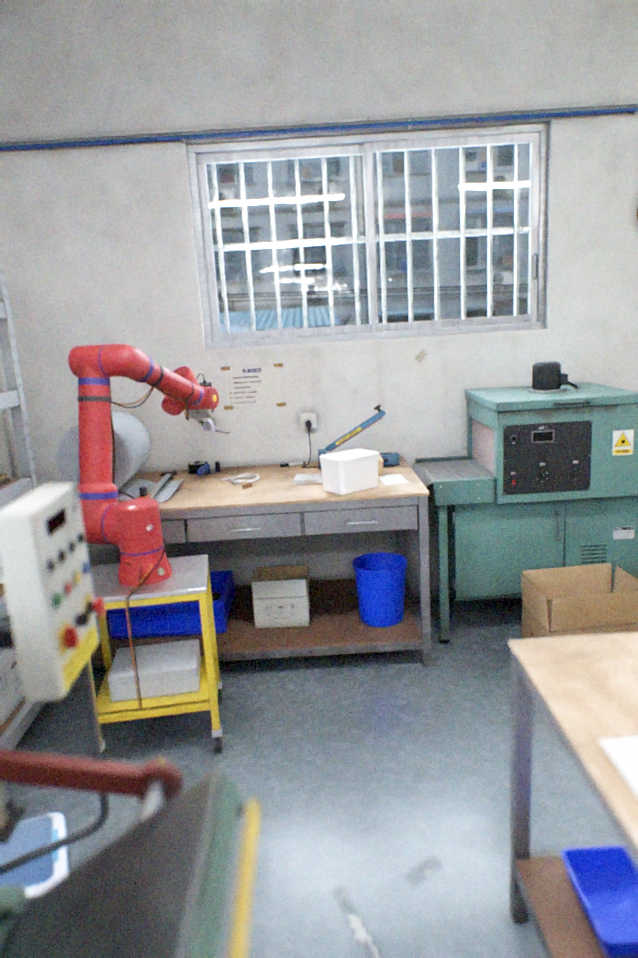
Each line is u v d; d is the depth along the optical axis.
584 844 2.017
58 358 3.565
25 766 1.191
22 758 1.195
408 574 3.859
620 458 3.057
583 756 1.197
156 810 1.066
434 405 3.645
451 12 3.225
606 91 3.310
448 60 3.271
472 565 3.242
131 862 0.981
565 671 1.480
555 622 2.782
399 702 2.822
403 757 2.467
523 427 3.019
